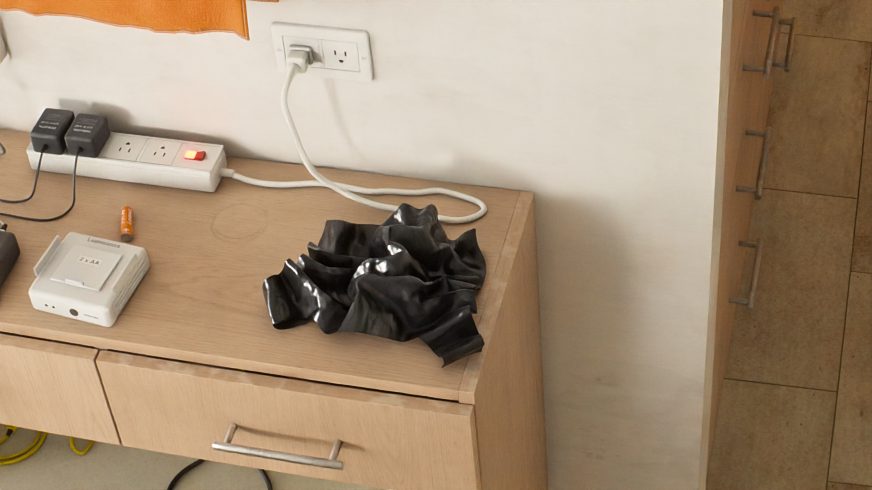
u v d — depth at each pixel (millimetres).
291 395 1956
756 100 2885
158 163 2162
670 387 2356
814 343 3019
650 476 2494
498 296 2028
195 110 2185
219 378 1967
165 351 1982
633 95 2028
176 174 2161
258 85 2135
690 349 2298
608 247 2201
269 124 2175
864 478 2794
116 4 1968
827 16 3716
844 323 3054
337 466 1964
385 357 1960
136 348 1989
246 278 2059
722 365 2775
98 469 2394
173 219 2138
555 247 2220
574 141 2094
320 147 2184
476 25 2005
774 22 2494
